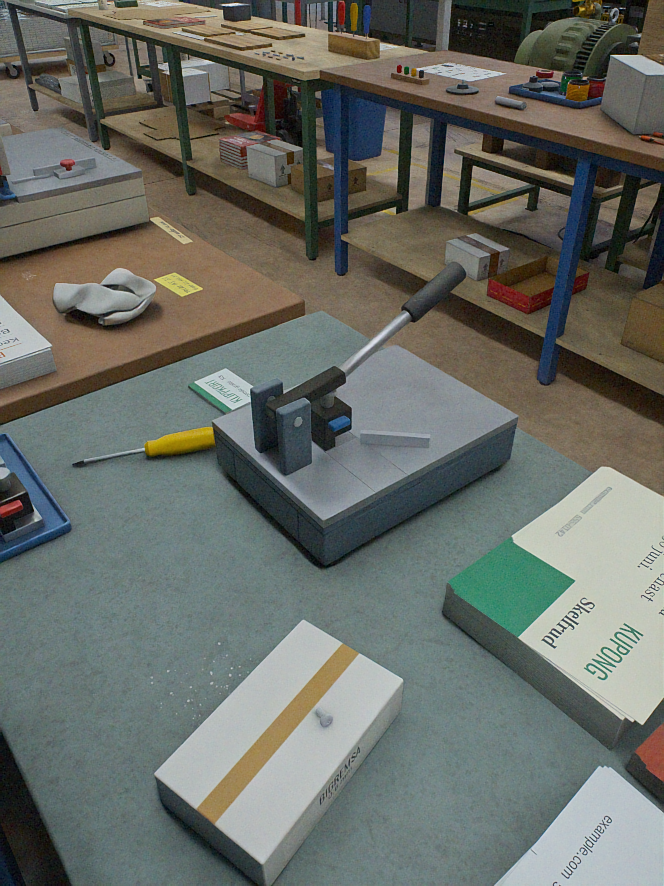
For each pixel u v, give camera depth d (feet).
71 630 2.581
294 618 2.620
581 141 6.912
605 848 1.862
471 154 11.426
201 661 2.476
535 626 2.380
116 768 2.176
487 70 9.393
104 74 18.004
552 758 2.196
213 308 4.550
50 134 6.187
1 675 2.435
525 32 16.607
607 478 2.973
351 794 2.111
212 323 4.394
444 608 2.617
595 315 8.659
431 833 2.024
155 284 4.828
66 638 2.554
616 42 10.020
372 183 12.537
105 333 4.300
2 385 3.821
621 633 2.357
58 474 3.268
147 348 4.158
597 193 9.952
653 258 8.965
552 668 2.273
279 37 11.677
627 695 2.176
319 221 11.276
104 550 2.892
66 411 3.661
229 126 15.558
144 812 2.072
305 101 10.159
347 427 2.953
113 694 2.376
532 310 8.696
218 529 2.984
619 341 8.163
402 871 1.946
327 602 2.678
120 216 5.459
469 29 24.720
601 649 2.308
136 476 3.255
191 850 1.990
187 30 12.269
